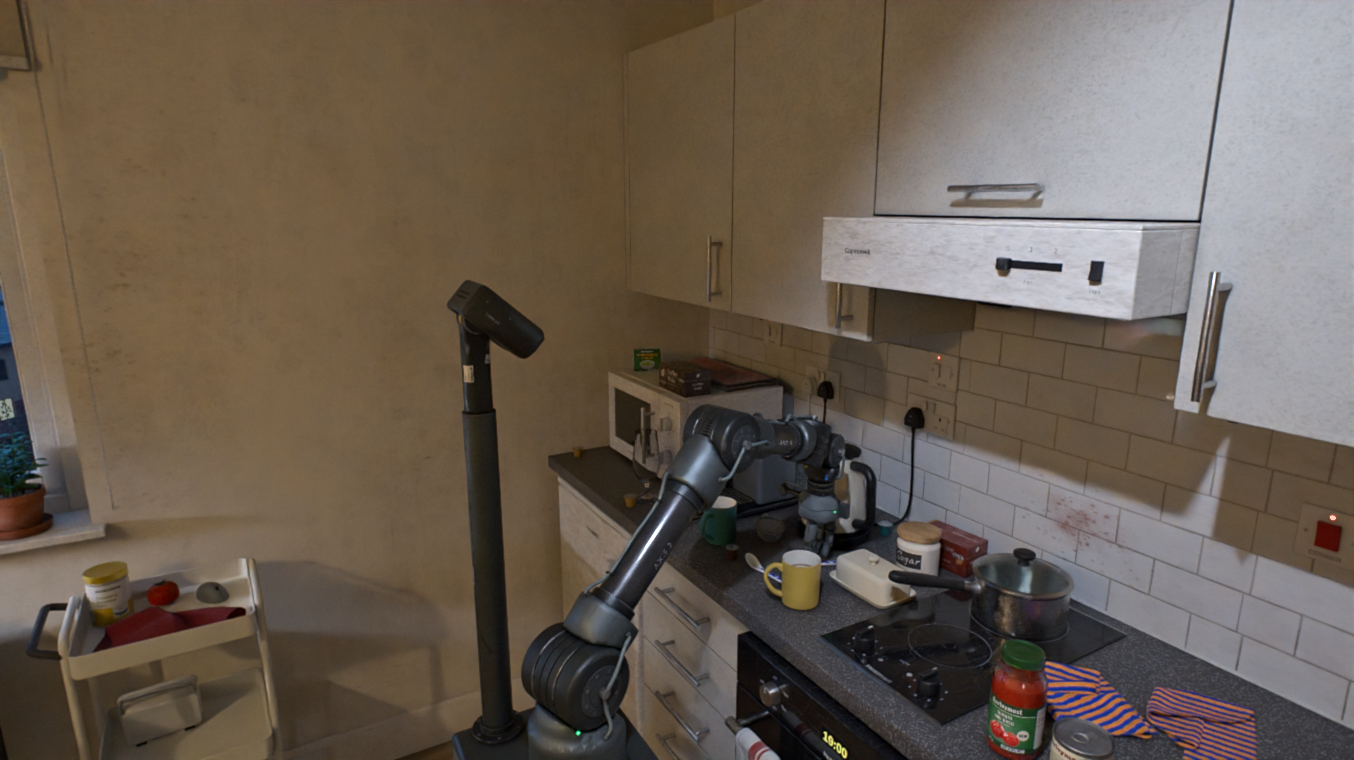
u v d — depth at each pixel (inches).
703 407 53.55
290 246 78.42
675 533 49.42
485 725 51.63
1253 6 36.51
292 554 84.32
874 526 76.38
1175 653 54.89
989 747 45.38
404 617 92.20
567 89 89.79
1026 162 47.68
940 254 47.86
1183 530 54.41
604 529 84.53
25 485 71.61
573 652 44.93
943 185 53.36
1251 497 50.43
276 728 73.20
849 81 60.03
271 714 72.79
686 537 73.80
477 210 87.24
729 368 95.49
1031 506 64.95
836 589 63.91
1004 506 67.32
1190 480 53.62
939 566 67.90
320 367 82.08
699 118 79.10
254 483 81.01
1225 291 38.92
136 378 73.95
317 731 89.54
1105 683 51.30
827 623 58.74
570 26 88.54
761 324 95.55
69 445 76.62
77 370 71.51
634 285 96.28
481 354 46.19
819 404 87.59
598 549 86.74
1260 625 50.84
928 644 55.54
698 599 68.92
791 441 57.87
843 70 60.46
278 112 75.62
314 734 89.43
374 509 87.90
